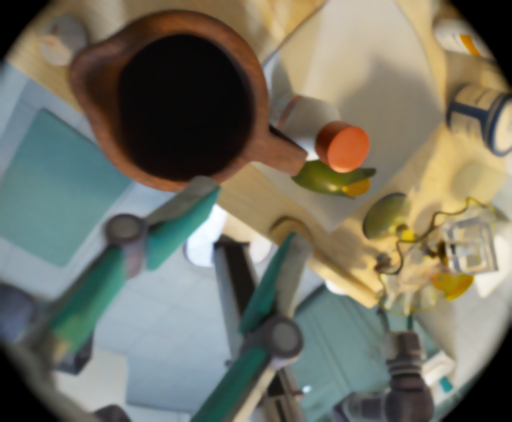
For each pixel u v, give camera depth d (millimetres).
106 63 129
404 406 352
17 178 994
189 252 1115
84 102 122
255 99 152
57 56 211
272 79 306
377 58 322
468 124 354
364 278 579
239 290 911
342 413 576
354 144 190
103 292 75
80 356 1444
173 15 114
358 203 448
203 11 253
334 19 284
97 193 1128
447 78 362
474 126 344
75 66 113
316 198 419
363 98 348
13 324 1133
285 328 79
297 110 249
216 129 275
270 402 598
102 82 140
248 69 140
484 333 1289
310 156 236
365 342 1426
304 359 1641
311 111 228
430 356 1145
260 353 72
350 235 489
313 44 295
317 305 1800
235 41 129
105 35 241
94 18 230
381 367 1287
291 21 277
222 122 274
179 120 297
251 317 87
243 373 66
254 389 69
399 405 359
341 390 1371
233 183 369
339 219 457
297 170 187
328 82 325
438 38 314
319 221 448
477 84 380
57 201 1096
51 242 1190
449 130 405
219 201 379
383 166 419
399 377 395
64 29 200
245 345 88
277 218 423
